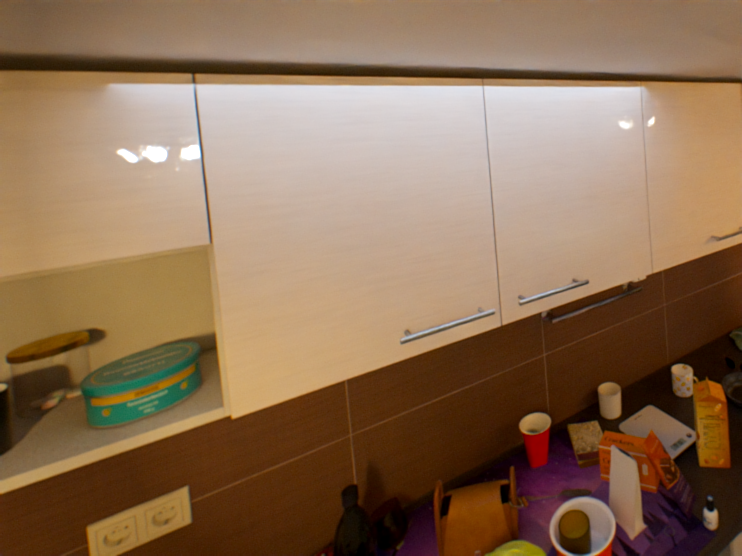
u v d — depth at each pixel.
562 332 1.514
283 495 1.042
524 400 1.425
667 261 1.325
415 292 0.888
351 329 0.820
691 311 1.913
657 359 1.788
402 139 0.874
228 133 0.714
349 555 0.913
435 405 1.255
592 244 1.156
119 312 0.869
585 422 1.497
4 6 0.414
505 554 0.886
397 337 0.868
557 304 1.091
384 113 0.855
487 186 0.981
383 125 0.854
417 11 0.520
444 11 0.528
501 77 1.133
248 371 0.729
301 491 1.064
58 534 0.834
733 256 2.094
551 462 1.326
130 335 0.878
